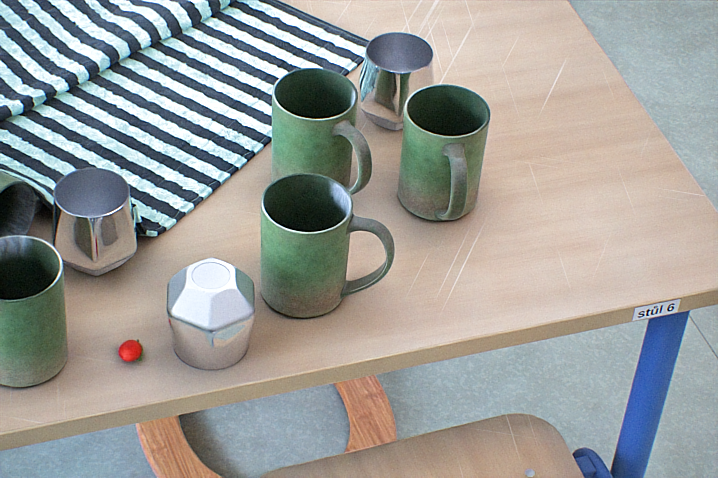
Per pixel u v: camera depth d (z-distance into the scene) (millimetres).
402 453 1922
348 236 1607
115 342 1614
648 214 1791
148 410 1567
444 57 1970
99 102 1867
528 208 1787
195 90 1892
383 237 1595
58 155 1799
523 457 1928
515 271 1716
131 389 1572
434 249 1733
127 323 1633
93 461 2472
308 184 1633
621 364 2673
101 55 1902
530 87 1938
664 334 1813
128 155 1805
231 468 2477
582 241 1754
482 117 1730
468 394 2609
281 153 1735
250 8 2010
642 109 1920
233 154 1816
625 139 1880
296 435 2530
